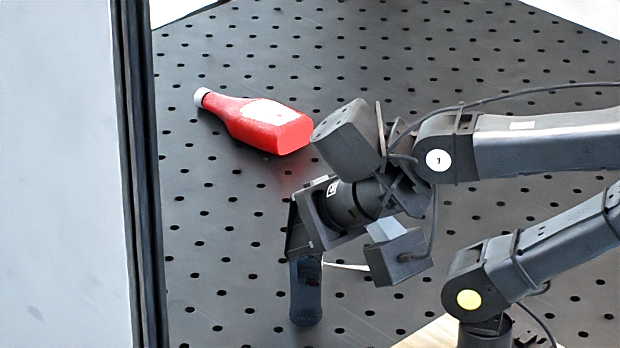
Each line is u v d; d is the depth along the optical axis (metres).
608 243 1.538
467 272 1.595
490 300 1.607
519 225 1.966
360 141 1.545
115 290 1.074
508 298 1.596
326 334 1.760
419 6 2.562
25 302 1.205
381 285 1.603
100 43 0.970
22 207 1.147
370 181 1.580
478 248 1.638
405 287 1.844
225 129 2.186
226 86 2.305
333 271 1.873
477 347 1.640
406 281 1.855
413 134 1.594
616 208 1.516
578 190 2.047
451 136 1.524
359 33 2.468
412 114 2.242
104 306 1.096
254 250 1.913
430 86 2.306
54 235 1.117
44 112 1.061
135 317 1.099
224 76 2.332
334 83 2.313
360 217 1.607
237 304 1.812
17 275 1.196
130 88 0.990
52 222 1.112
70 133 1.043
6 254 1.194
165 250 1.912
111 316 1.093
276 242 1.929
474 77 2.333
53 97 1.043
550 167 1.510
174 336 1.756
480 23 2.504
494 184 2.056
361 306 1.809
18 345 1.243
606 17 2.464
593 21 2.491
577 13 2.520
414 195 1.583
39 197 1.117
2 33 1.070
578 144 1.488
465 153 1.530
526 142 1.502
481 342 1.635
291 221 1.693
